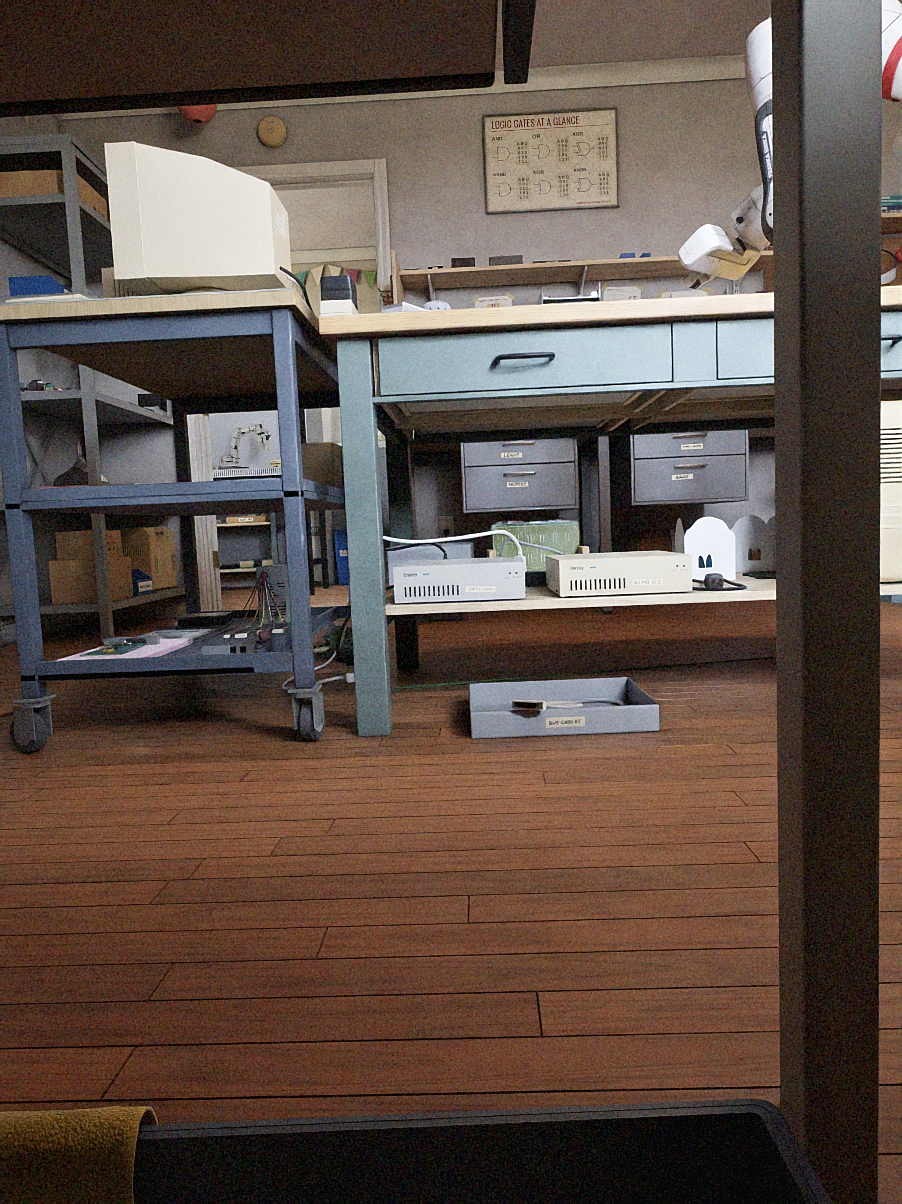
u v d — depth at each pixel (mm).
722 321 1445
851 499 390
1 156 3052
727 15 3400
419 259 3874
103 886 917
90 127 3864
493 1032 622
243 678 2219
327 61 406
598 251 3846
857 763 402
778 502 421
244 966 733
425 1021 640
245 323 1426
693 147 3791
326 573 5617
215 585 4190
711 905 810
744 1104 324
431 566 1543
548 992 672
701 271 1590
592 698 1719
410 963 726
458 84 429
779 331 411
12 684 2284
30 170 3044
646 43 3575
